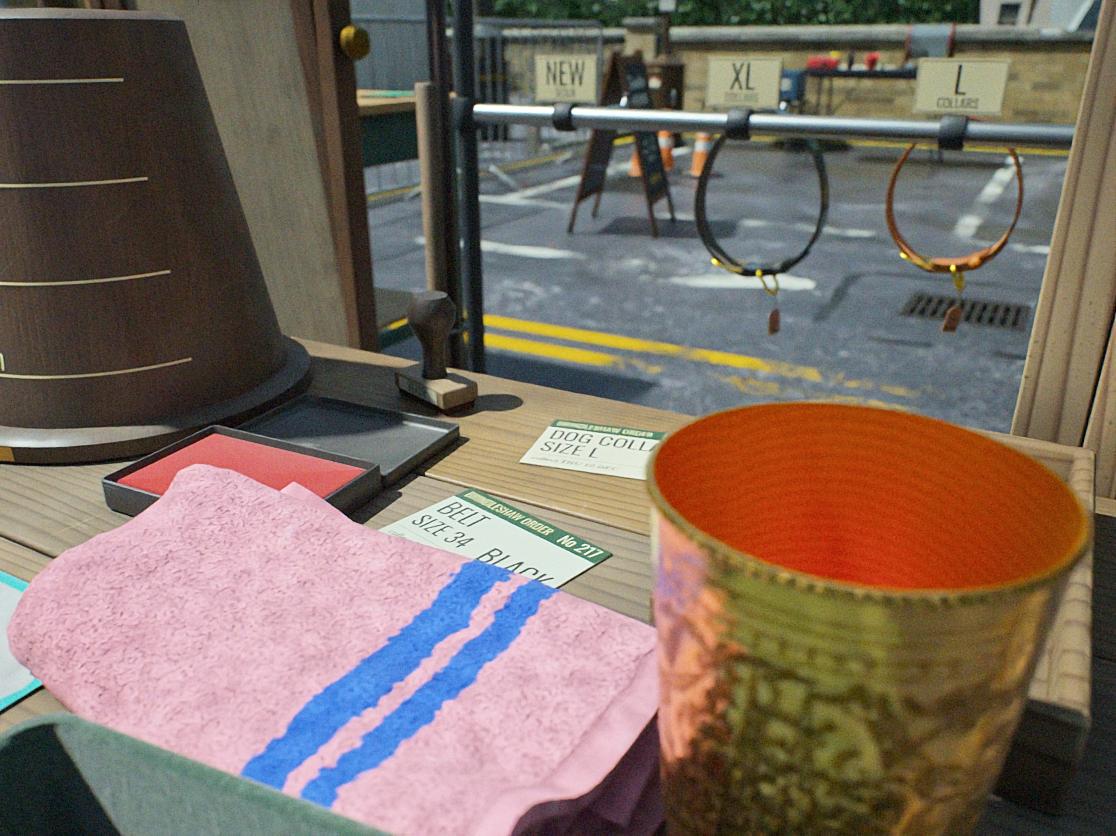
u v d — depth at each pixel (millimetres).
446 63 1114
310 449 450
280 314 1401
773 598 156
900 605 146
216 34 1212
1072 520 176
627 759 250
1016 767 255
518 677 262
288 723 247
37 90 436
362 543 320
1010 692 165
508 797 209
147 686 274
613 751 237
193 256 490
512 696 255
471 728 245
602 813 240
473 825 201
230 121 1271
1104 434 426
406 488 443
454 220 1191
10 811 225
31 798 231
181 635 285
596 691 256
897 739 161
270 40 1172
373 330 1279
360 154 1188
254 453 448
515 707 250
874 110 8534
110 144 453
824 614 152
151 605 295
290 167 1254
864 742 162
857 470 226
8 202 447
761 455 227
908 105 8378
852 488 228
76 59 439
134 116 459
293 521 331
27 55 432
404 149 2367
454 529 404
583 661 268
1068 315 416
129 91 456
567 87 1029
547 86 1040
